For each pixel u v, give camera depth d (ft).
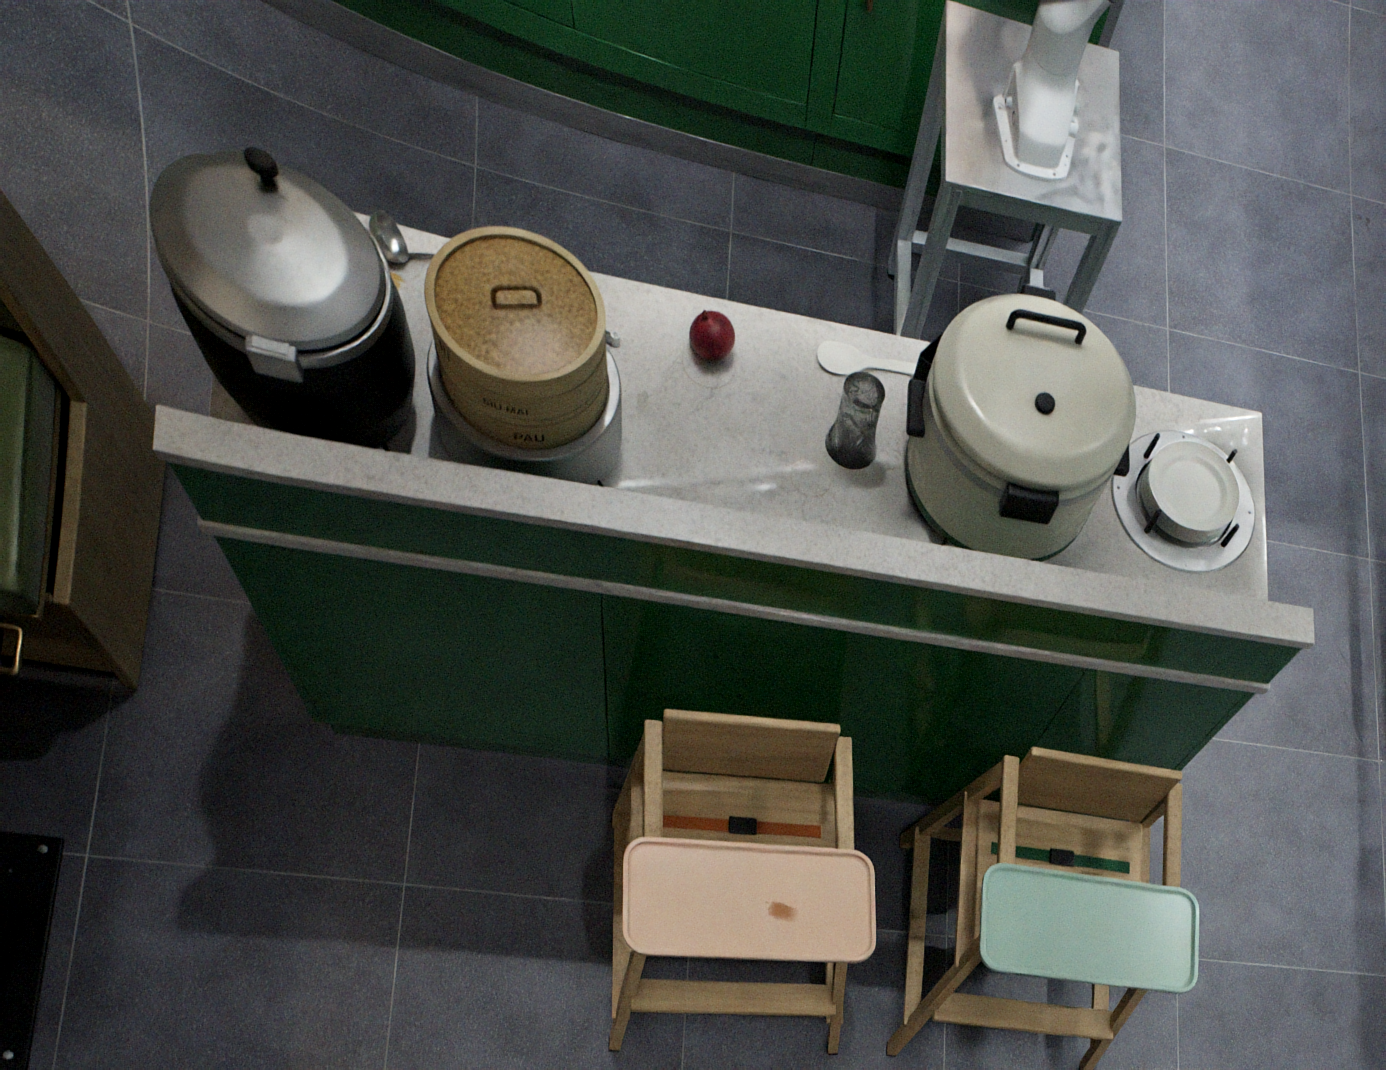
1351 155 12.873
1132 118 12.241
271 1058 8.800
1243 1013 10.798
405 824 9.313
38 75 9.666
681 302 7.667
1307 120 12.802
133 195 9.663
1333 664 11.683
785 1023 9.763
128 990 8.648
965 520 7.495
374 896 9.167
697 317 7.458
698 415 7.559
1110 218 9.103
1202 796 11.079
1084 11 8.274
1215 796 11.113
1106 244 9.317
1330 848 11.318
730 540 6.856
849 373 7.842
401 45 10.242
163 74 9.888
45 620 8.162
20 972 8.479
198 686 9.119
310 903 9.048
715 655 8.015
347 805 9.233
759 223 10.983
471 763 9.515
